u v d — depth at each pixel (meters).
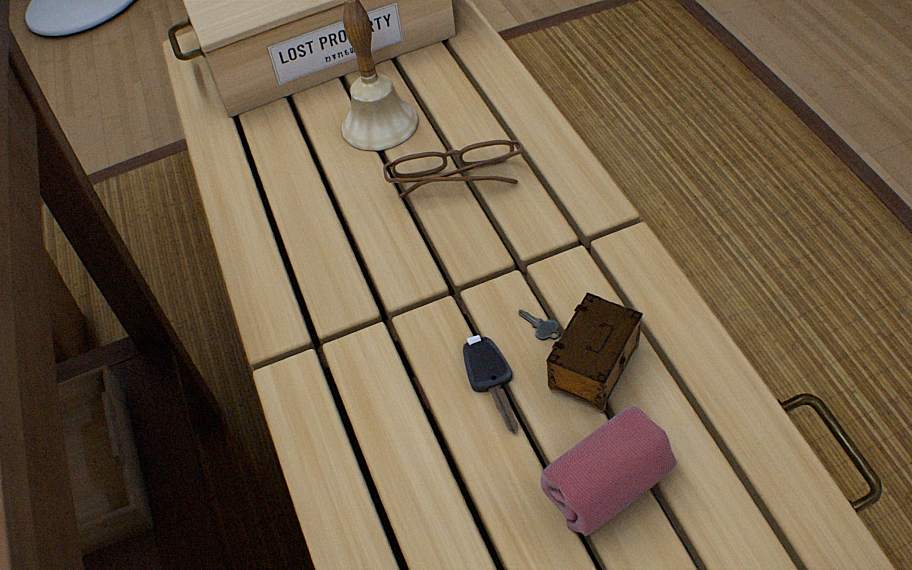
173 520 0.906
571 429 0.678
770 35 1.663
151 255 1.436
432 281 0.784
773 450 0.649
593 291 0.761
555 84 1.615
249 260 0.821
